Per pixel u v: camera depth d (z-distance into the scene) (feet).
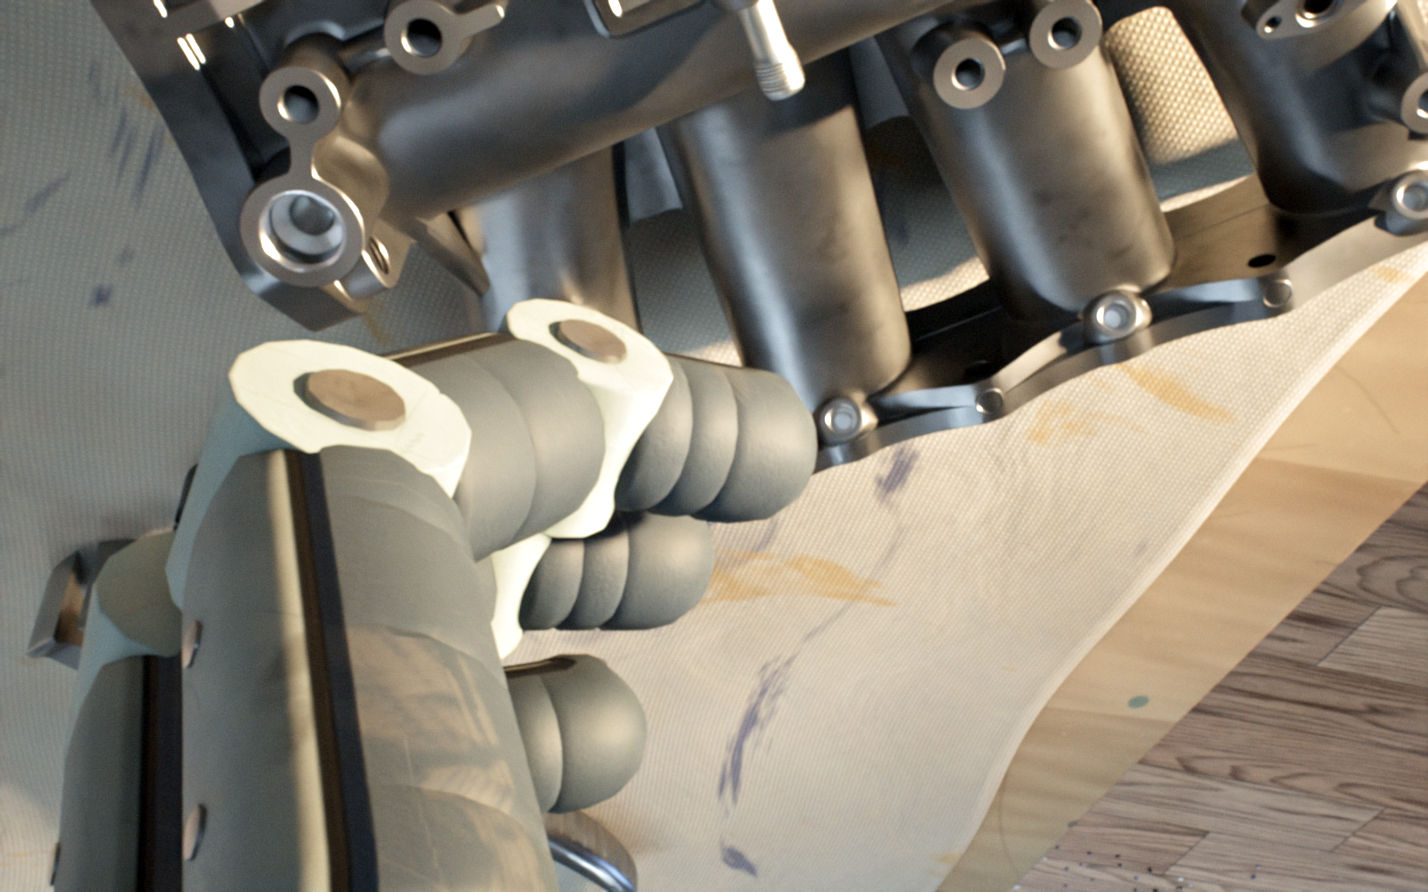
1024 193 0.866
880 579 1.358
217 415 0.259
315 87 0.624
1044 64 0.753
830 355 0.924
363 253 0.702
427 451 0.261
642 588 0.379
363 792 0.187
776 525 1.296
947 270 1.103
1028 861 1.750
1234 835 7.501
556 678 0.396
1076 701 1.522
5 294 1.070
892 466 1.251
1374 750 7.000
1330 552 1.371
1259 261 0.912
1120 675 1.493
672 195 0.874
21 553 1.262
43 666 1.371
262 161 0.678
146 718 0.266
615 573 0.374
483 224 0.813
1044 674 1.476
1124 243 0.902
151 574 0.297
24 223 1.028
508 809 0.198
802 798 1.619
